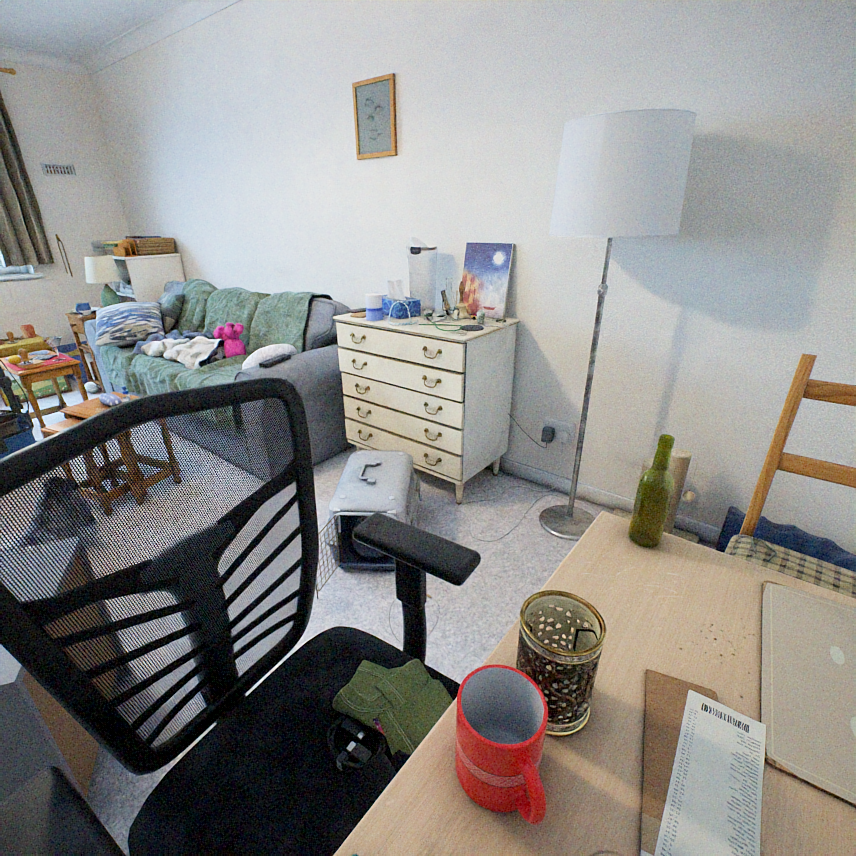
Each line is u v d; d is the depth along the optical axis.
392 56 2.096
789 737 0.477
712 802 0.425
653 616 0.627
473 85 1.916
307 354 2.408
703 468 1.853
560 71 1.705
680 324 1.735
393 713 0.770
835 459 1.579
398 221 2.375
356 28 2.162
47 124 3.688
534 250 1.986
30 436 2.458
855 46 1.254
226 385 0.754
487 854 0.397
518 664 0.499
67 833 0.466
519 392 2.265
